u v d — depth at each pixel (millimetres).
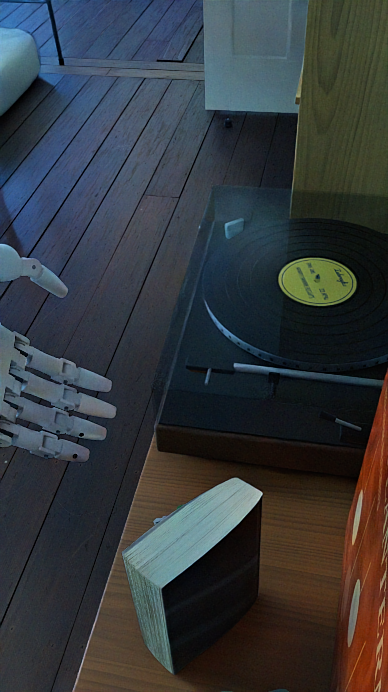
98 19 3817
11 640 1204
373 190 958
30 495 1434
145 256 2072
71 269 2037
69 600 1257
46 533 1364
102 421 1580
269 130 2688
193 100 2932
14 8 4033
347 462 669
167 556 464
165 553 466
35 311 1894
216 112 2832
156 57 3339
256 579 585
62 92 3052
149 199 2324
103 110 2889
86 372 482
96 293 1944
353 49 826
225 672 570
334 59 839
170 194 2345
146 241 2133
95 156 2576
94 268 2035
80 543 1344
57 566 1309
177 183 2400
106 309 1888
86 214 2267
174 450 711
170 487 711
